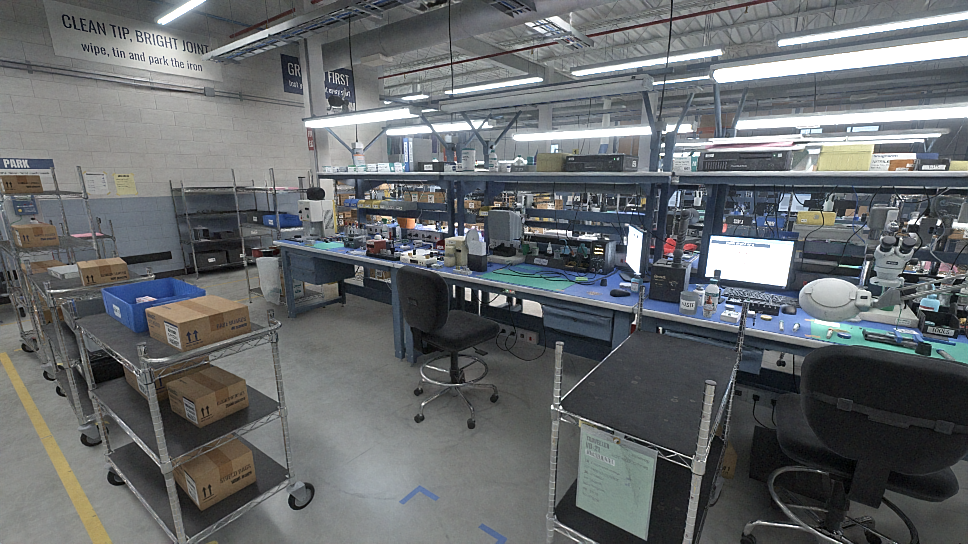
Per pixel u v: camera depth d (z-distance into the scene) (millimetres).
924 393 1203
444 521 1907
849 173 1972
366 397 2965
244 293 5541
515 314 3898
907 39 1673
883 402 1259
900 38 1714
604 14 8168
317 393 3018
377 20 6105
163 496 1783
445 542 1798
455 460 2314
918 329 1857
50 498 2038
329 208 4420
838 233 4503
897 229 1865
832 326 1887
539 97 2654
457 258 3094
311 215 4267
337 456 2345
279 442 2466
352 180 4691
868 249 1936
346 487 2113
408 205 4113
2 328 4273
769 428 2387
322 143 5579
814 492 2035
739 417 2729
